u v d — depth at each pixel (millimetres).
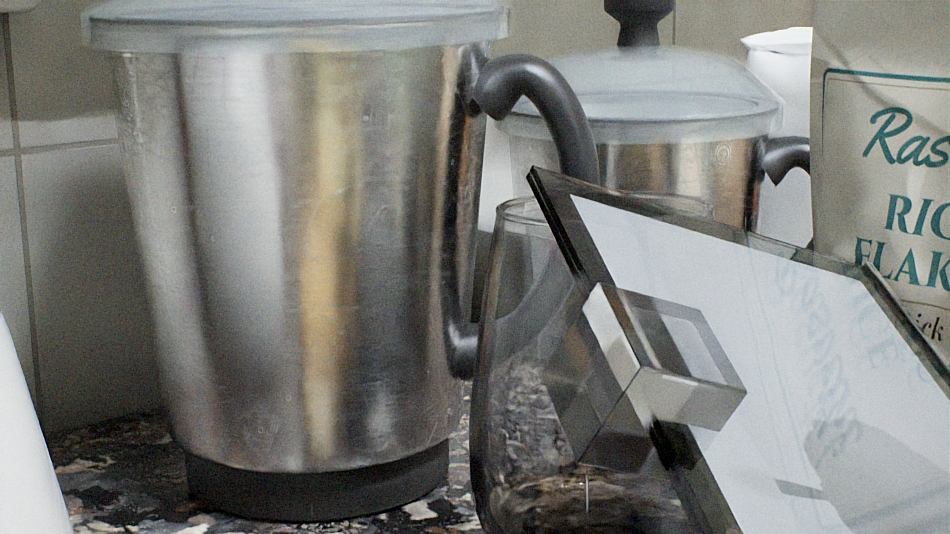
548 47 741
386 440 480
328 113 437
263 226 447
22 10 521
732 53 842
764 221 708
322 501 483
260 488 484
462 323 500
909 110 434
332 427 470
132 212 486
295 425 469
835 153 459
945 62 430
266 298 455
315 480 482
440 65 453
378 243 456
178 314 473
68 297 584
